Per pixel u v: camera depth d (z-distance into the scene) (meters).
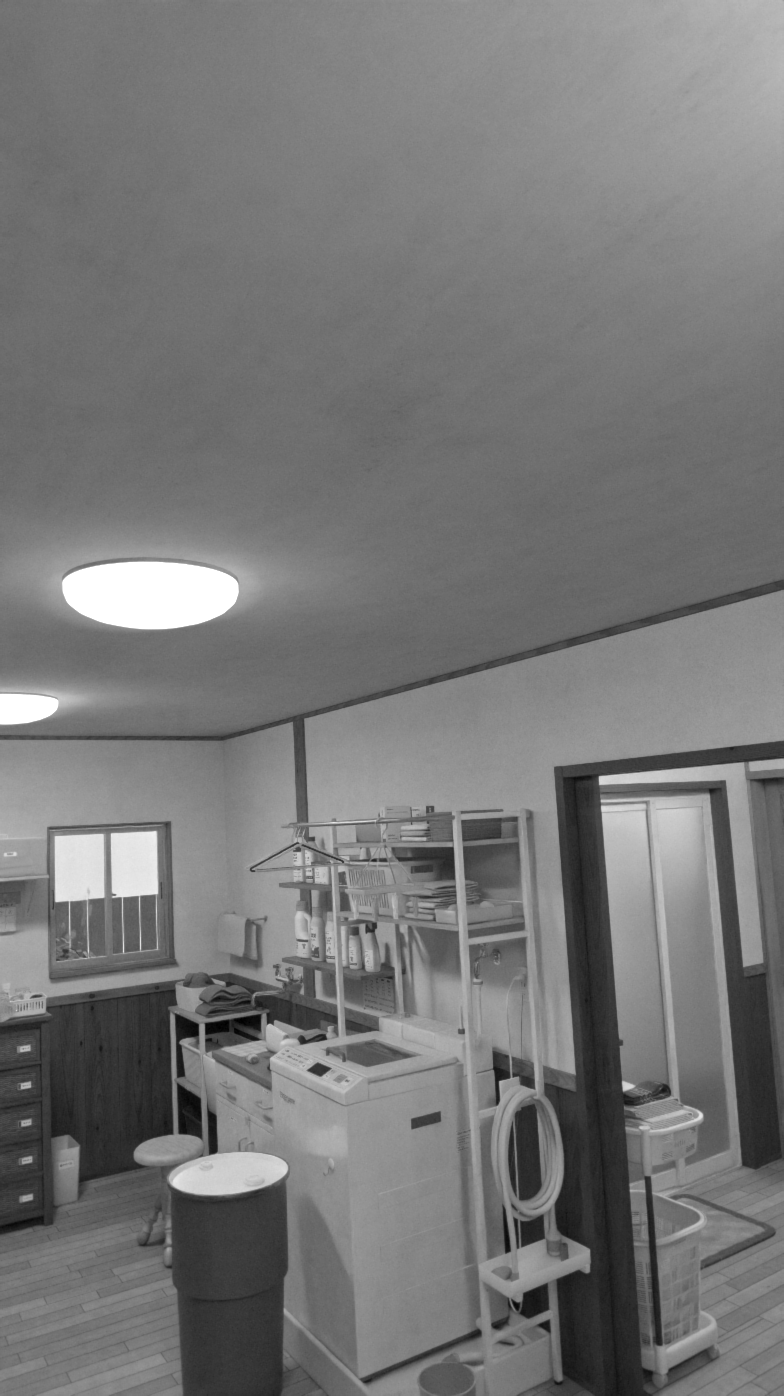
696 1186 4.335
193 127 0.719
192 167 0.763
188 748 5.454
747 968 4.650
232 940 5.083
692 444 1.420
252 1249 2.811
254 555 1.887
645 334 1.079
